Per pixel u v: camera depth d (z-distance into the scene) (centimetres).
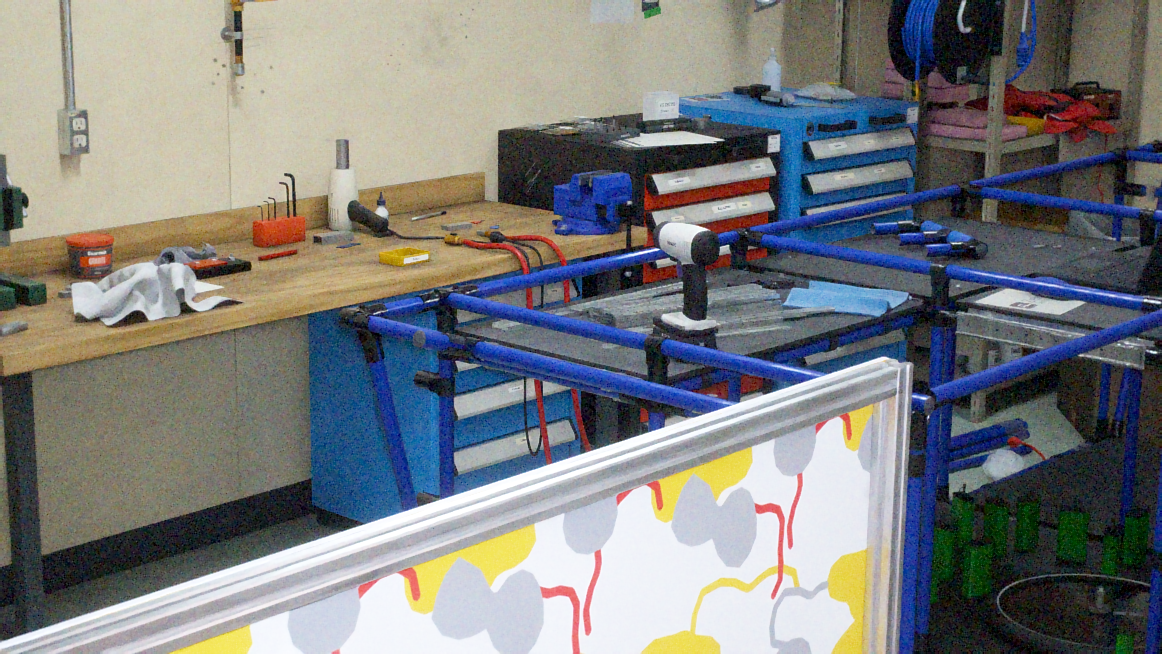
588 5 592.0
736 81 651.7
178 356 499.5
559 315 376.8
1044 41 707.8
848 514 137.9
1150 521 495.8
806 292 392.4
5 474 467.2
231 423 515.8
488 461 507.8
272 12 503.9
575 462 113.9
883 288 408.6
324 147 524.1
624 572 119.5
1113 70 691.7
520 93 576.4
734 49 648.1
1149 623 374.9
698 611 126.0
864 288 399.7
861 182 602.8
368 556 99.9
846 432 136.0
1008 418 642.5
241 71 491.9
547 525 113.3
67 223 468.7
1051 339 377.9
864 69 705.8
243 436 519.6
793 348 365.0
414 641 106.4
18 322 406.7
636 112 616.5
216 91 494.8
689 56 631.4
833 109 602.7
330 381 518.7
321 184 525.4
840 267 429.0
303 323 528.7
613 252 526.2
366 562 100.5
